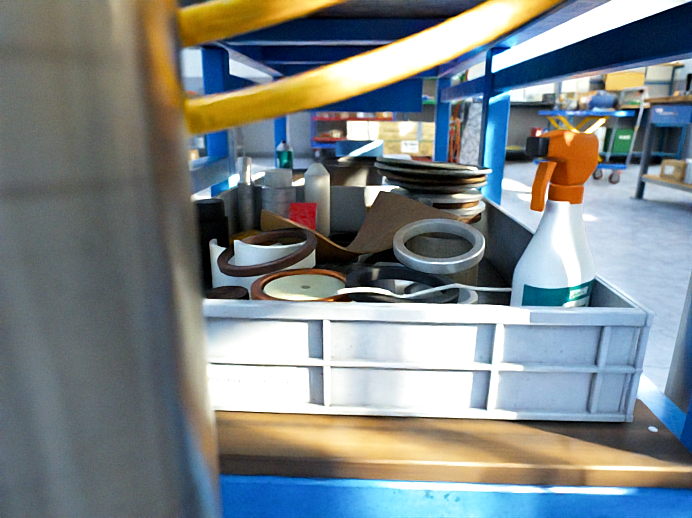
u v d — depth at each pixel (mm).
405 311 442
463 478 420
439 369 466
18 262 123
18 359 128
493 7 258
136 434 156
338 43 1240
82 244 132
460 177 904
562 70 781
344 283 583
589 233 2956
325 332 453
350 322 456
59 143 123
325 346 457
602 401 468
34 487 139
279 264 610
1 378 128
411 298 544
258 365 473
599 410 471
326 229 1166
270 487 429
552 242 484
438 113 2158
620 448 435
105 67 129
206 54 1231
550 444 441
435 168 882
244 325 462
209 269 858
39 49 116
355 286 519
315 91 260
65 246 129
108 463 151
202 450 193
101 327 141
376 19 1190
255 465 426
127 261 144
